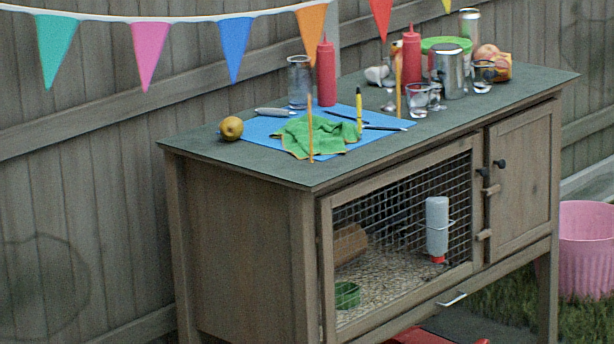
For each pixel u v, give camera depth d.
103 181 3.842
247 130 3.838
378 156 3.617
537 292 4.964
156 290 4.071
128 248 3.960
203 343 4.256
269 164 3.595
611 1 5.517
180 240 3.884
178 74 3.949
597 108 5.603
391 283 4.152
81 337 3.899
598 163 5.691
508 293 4.967
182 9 3.919
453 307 4.875
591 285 4.822
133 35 3.672
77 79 3.705
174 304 4.115
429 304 3.987
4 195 3.610
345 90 4.151
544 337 4.516
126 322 4.012
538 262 4.899
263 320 3.788
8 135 3.553
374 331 3.829
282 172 3.537
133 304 4.018
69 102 3.701
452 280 4.012
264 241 3.695
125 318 4.006
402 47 4.038
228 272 3.830
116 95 3.790
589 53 5.479
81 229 3.821
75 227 3.804
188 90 3.968
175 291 3.964
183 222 3.875
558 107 4.225
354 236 4.265
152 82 3.887
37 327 3.780
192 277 3.943
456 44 4.051
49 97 3.651
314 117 3.811
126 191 3.909
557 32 5.286
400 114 3.925
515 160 4.125
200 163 3.781
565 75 4.209
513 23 5.066
